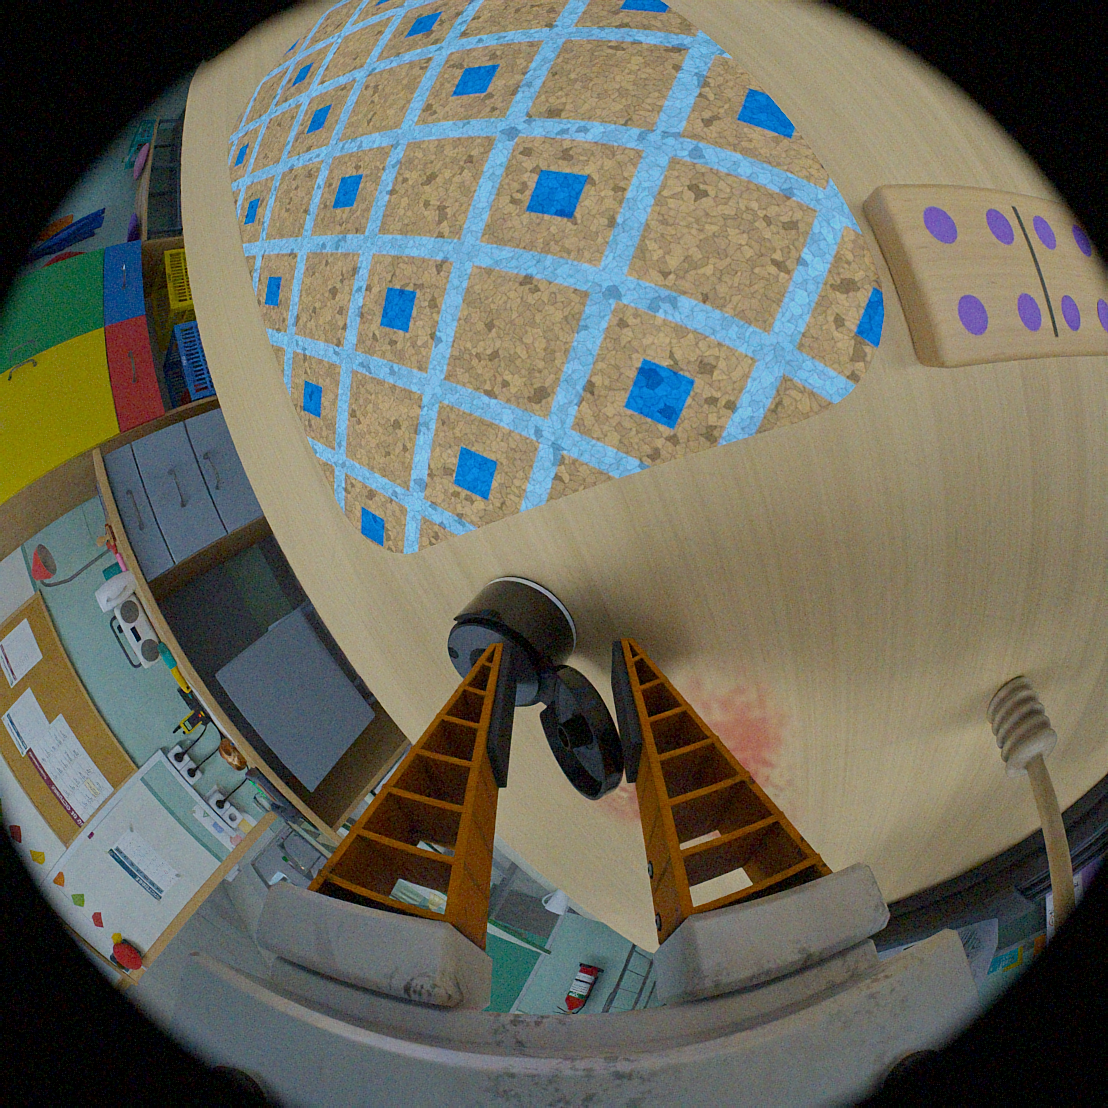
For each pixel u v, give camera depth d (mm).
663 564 94
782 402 64
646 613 102
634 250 60
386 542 124
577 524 98
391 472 109
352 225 74
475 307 77
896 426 58
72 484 595
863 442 63
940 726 79
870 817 106
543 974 2112
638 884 203
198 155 67
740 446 75
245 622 1341
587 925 2504
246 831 1076
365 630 164
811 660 89
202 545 829
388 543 124
